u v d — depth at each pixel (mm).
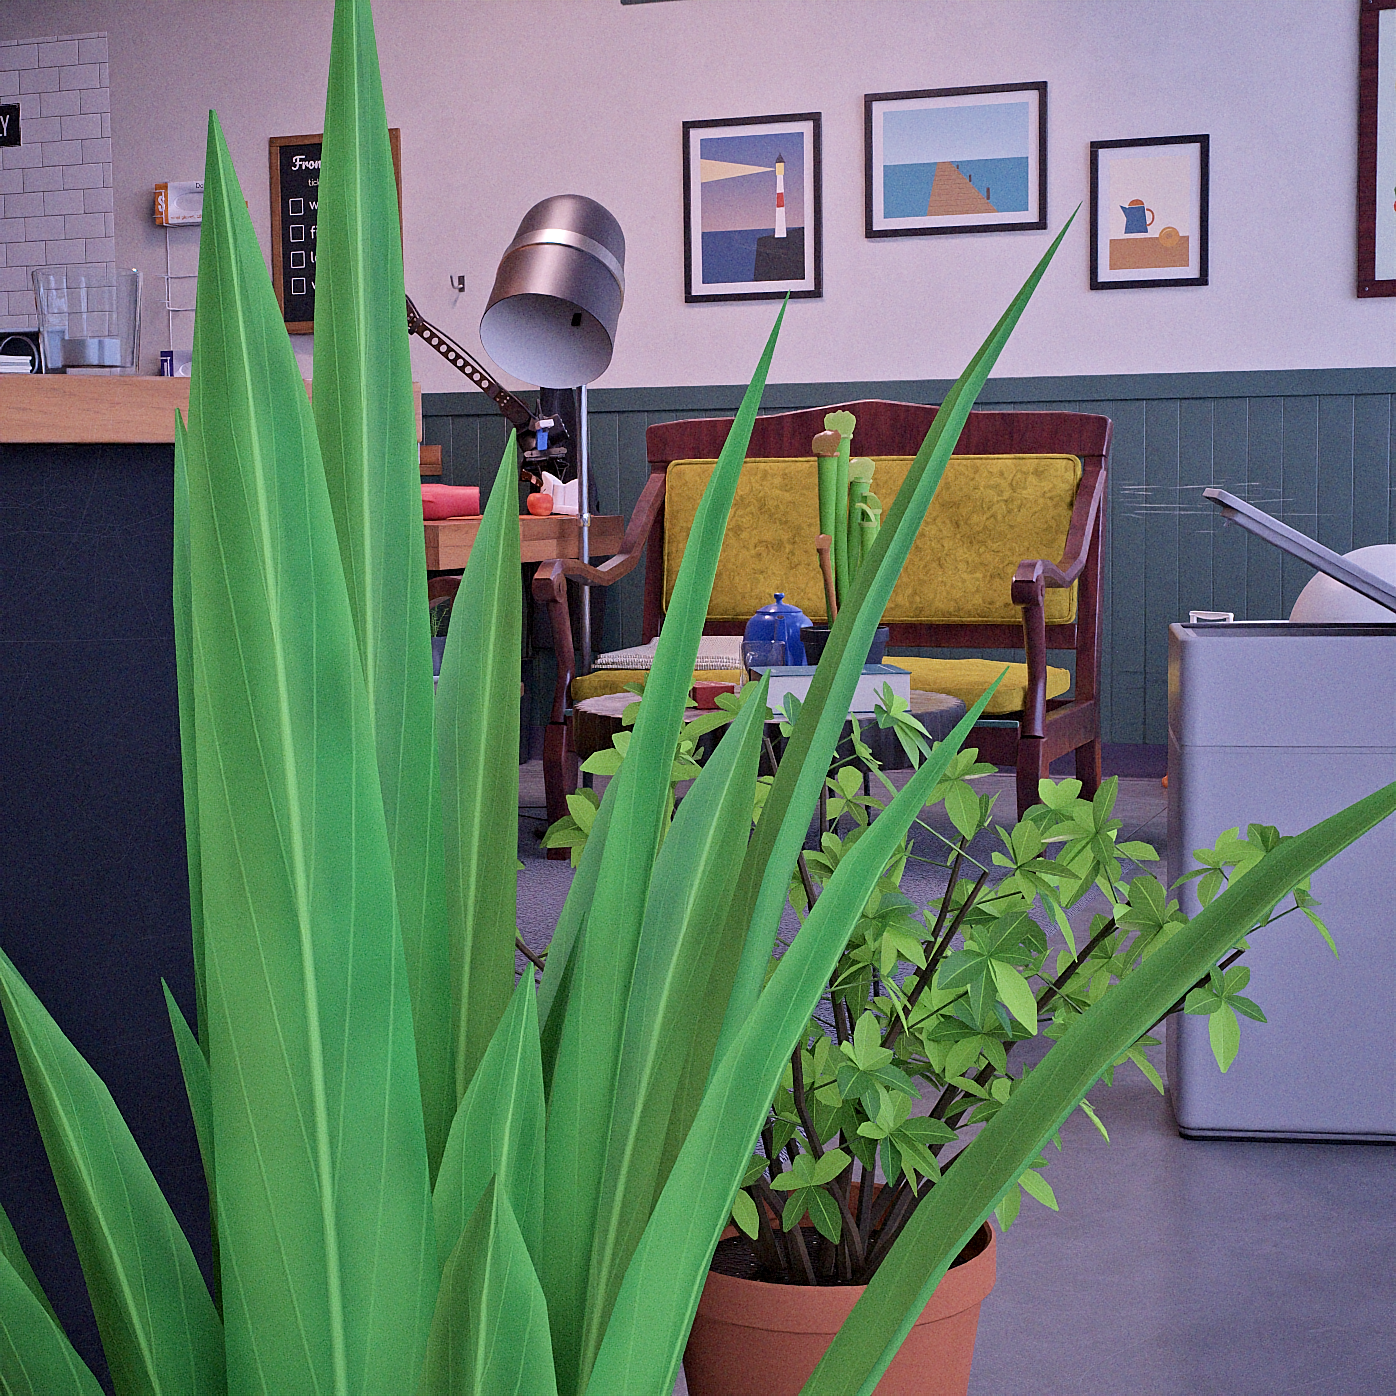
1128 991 635
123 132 7480
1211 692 2937
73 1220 659
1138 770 6497
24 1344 570
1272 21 6190
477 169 7050
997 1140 652
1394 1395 2166
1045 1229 2653
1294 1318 2365
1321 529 6263
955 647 5408
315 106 7226
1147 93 6323
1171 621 6428
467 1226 580
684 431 5671
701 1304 1844
